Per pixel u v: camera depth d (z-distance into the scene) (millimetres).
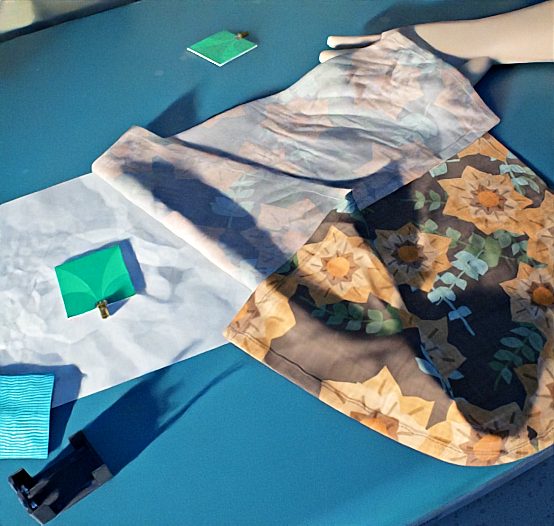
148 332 442
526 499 1036
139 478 375
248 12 715
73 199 526
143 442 391
